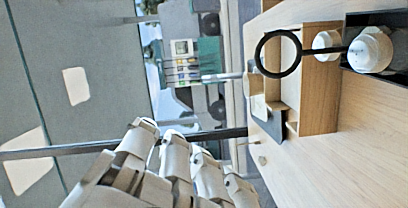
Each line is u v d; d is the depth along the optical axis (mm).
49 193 2458
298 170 516
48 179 2469
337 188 358
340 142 339
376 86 255
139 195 51
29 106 2307
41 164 2389
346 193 335
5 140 1976
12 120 2075
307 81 317
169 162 85
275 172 705
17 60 2204
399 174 234
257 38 756
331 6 325
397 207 240
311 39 298
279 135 619
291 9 464
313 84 319
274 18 571
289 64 441
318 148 411
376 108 259
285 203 633
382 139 254
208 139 1239
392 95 234
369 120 272
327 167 385
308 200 475
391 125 239
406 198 227
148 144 86
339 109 334
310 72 313
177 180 74
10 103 2072
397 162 235
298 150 506
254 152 1005
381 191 262
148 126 103
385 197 257
